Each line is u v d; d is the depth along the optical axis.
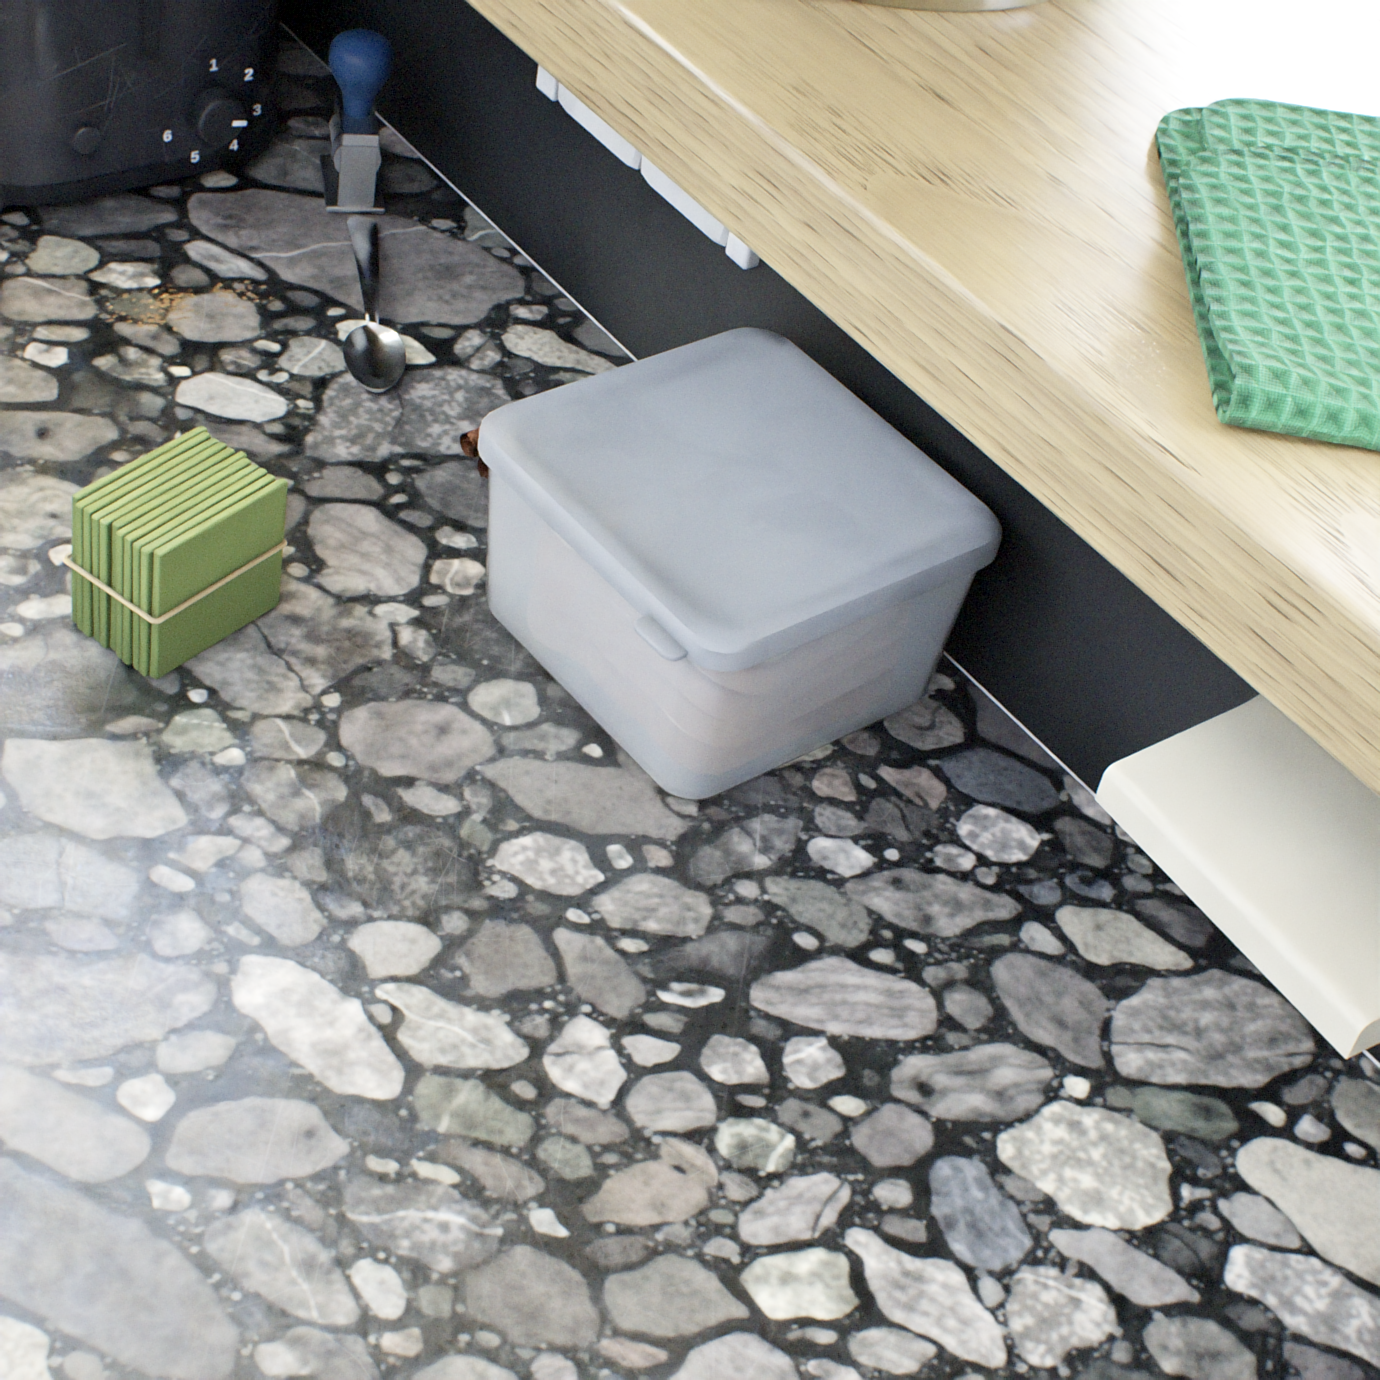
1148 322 0.673
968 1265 0.775
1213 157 0.721
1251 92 0.776
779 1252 0.768
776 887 0.878
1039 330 0.663
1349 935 0.630
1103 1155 0.814
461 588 0.968
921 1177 0.797
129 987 0.804
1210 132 0.742
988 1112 0.820
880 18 0.775
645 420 0.922
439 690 0.925
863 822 0.908
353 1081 0.791
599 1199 0.772
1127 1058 0.845
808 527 0.891
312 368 1.054
